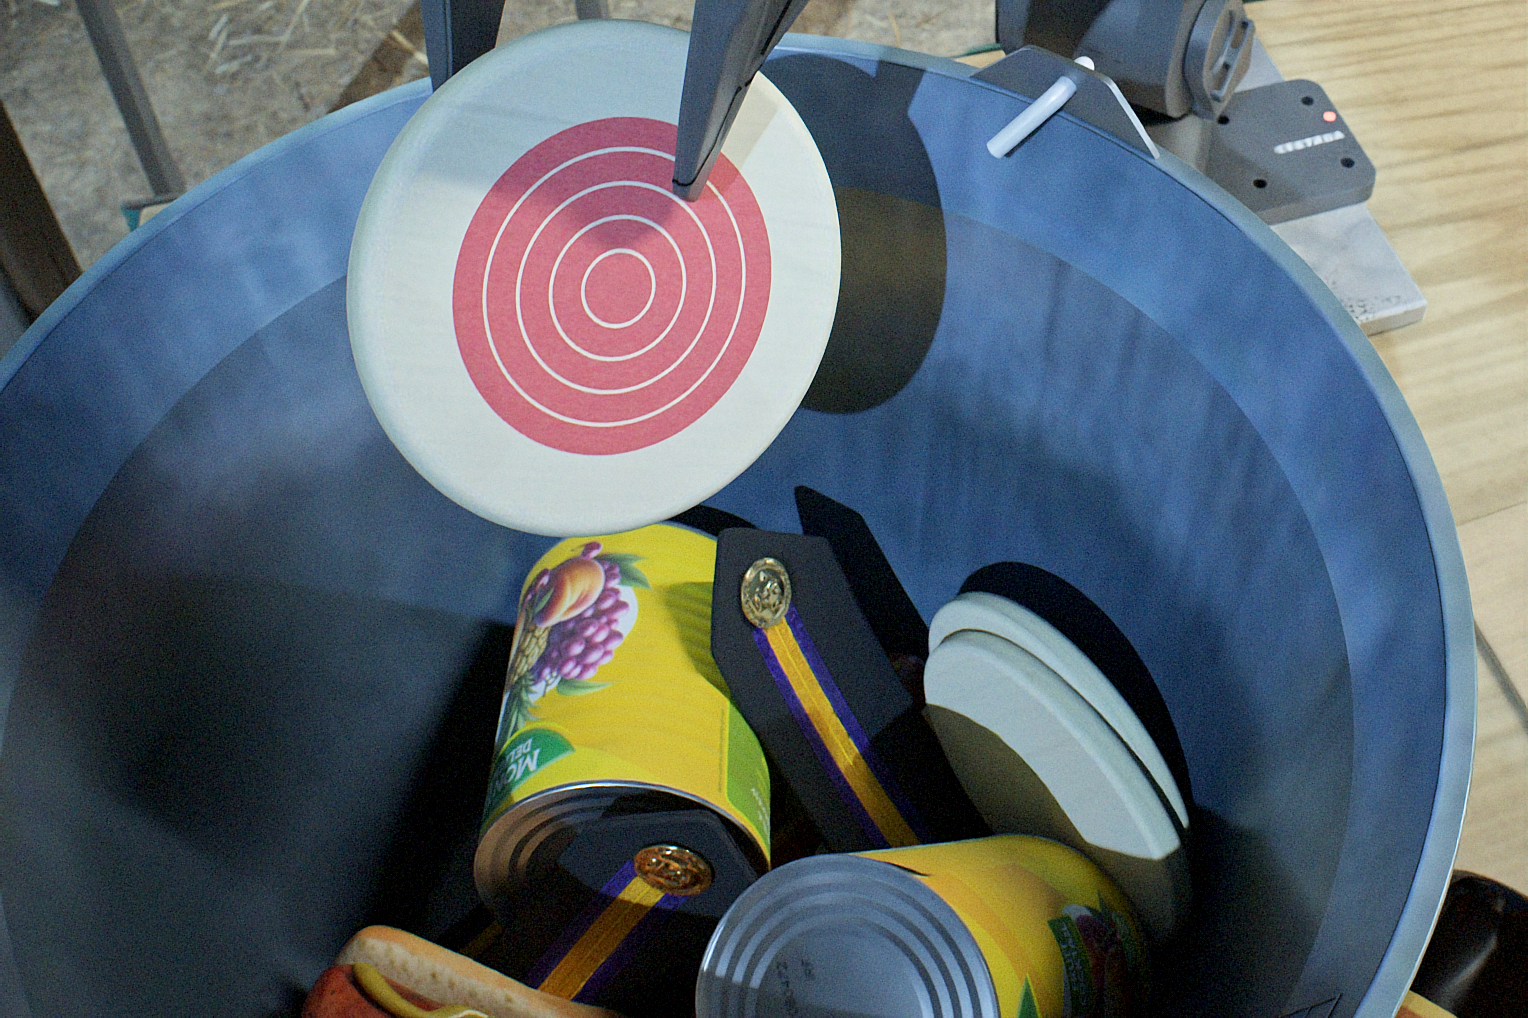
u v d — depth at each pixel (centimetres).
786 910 36.6
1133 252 42.7
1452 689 31.2
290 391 42.2
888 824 46.8
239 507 41.2
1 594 33.4
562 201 31.9
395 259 30.0
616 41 32.3
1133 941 42.2
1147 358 43.2
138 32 200.4
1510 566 59.7
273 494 42.2
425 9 30.5
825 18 207.1
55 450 35.9
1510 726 55.3
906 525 51.6
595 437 32.6
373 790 46.5
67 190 179.3
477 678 50.0
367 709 46.2
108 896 33.5
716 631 44.1
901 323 47.7
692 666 44.4
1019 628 44.3
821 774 45.7
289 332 41.8
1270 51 81.8
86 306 37.0
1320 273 69.4
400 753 47.6
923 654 54.3
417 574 47.1
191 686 39.4
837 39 45.0
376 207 29.9
